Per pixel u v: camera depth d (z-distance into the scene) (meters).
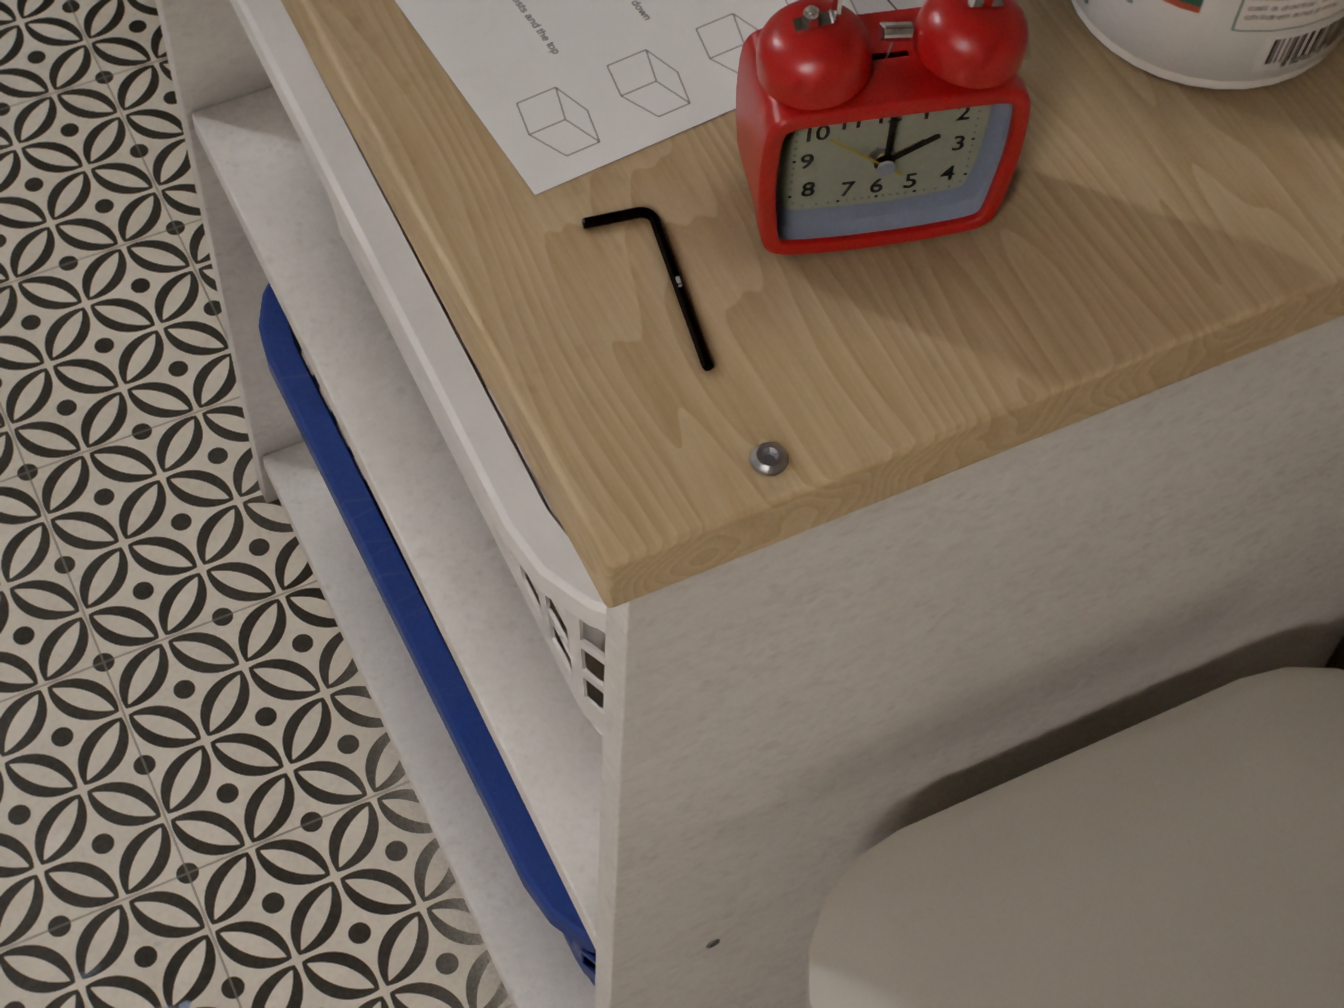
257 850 1.711
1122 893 1.029
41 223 2.026
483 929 1.610
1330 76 0.929
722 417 0.828
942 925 1.019
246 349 1.701
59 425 1.911
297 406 1.519
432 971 1.665
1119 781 1.063
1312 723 1.082
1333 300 0.886
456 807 1.660
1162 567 1.054
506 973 1.593
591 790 1.228
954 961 1.009
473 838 1.647
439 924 1.685
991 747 1.146
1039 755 1.190
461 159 0.889
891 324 0.853
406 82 0.910
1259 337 0.882
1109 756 1.071
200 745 1.756
